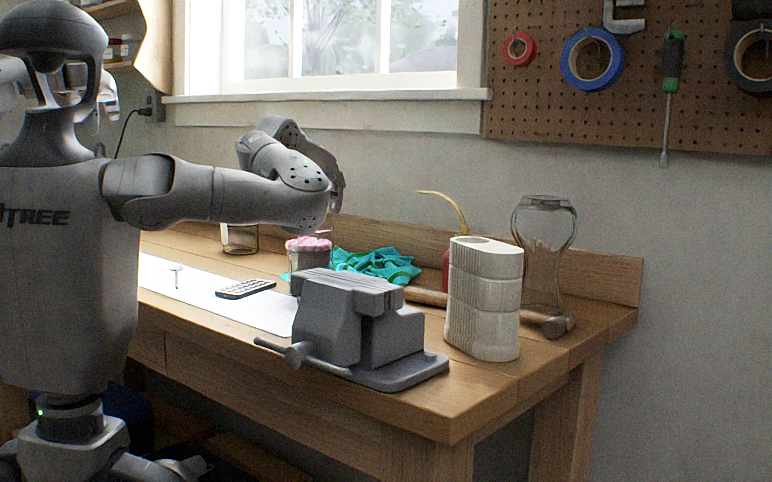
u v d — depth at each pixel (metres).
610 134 1.155
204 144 1.990
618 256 1.169
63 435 0.797
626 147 1.163
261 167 0.862
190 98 1.936
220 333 0.975
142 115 2.213
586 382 1.137
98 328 0.748
